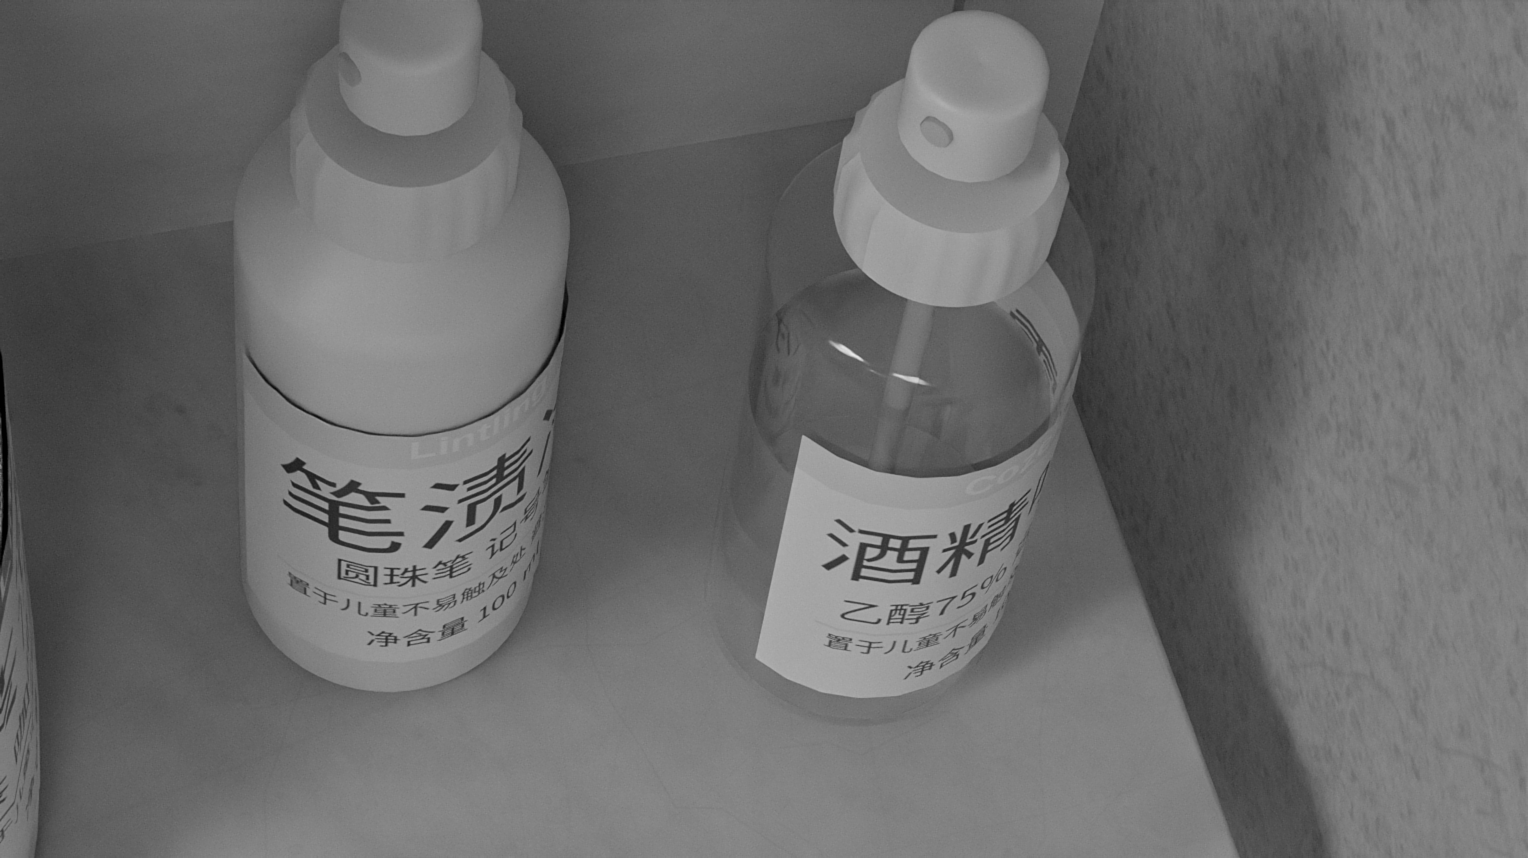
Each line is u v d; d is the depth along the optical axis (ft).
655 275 1.990
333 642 1.800
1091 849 1.841
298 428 1.656
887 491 1.668
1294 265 1.831
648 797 1.832
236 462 1.906
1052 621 1.905
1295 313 1.840
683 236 2.004
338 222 1.565
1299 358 1.846
